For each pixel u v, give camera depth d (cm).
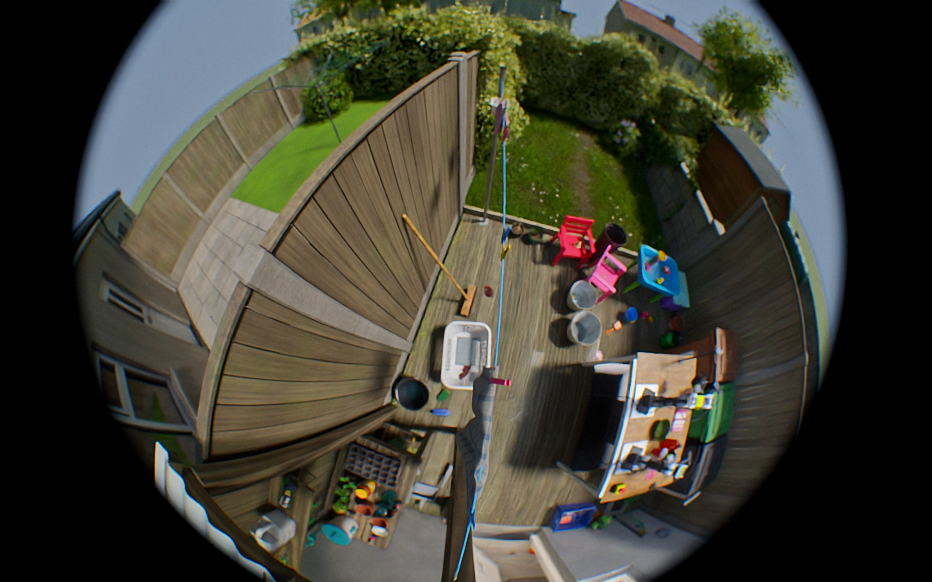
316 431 63.8
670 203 251.8
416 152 110.0
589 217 279.1
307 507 23.9
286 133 446.0
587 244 251.1
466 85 146.5
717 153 229.3
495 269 236.9
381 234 99.2
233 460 16.4
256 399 35.2
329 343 73.5
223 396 24.1
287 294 47.7
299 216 49.7
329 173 55.6
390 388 162.0
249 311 36.6
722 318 112.8
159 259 153.1
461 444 44.5
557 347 192.2
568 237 227.6
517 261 241.6
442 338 199.4
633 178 329.5
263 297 41.1
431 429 150.7
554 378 175.3
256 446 29.1
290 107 419.5
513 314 211.1
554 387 170.6
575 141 377.3
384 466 80.7
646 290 216.6
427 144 120.8
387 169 88.4
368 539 42.1
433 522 86.8
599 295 217.4
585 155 360.0
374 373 123.4
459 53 120.4
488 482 122.0
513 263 240.6
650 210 288.6
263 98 322.6
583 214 281.7
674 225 237.6
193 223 242.1
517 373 180.4
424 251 172.2
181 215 204.9
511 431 150.9
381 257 106.1
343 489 63.6
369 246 91.3
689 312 171.6
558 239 256.5
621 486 52.8
